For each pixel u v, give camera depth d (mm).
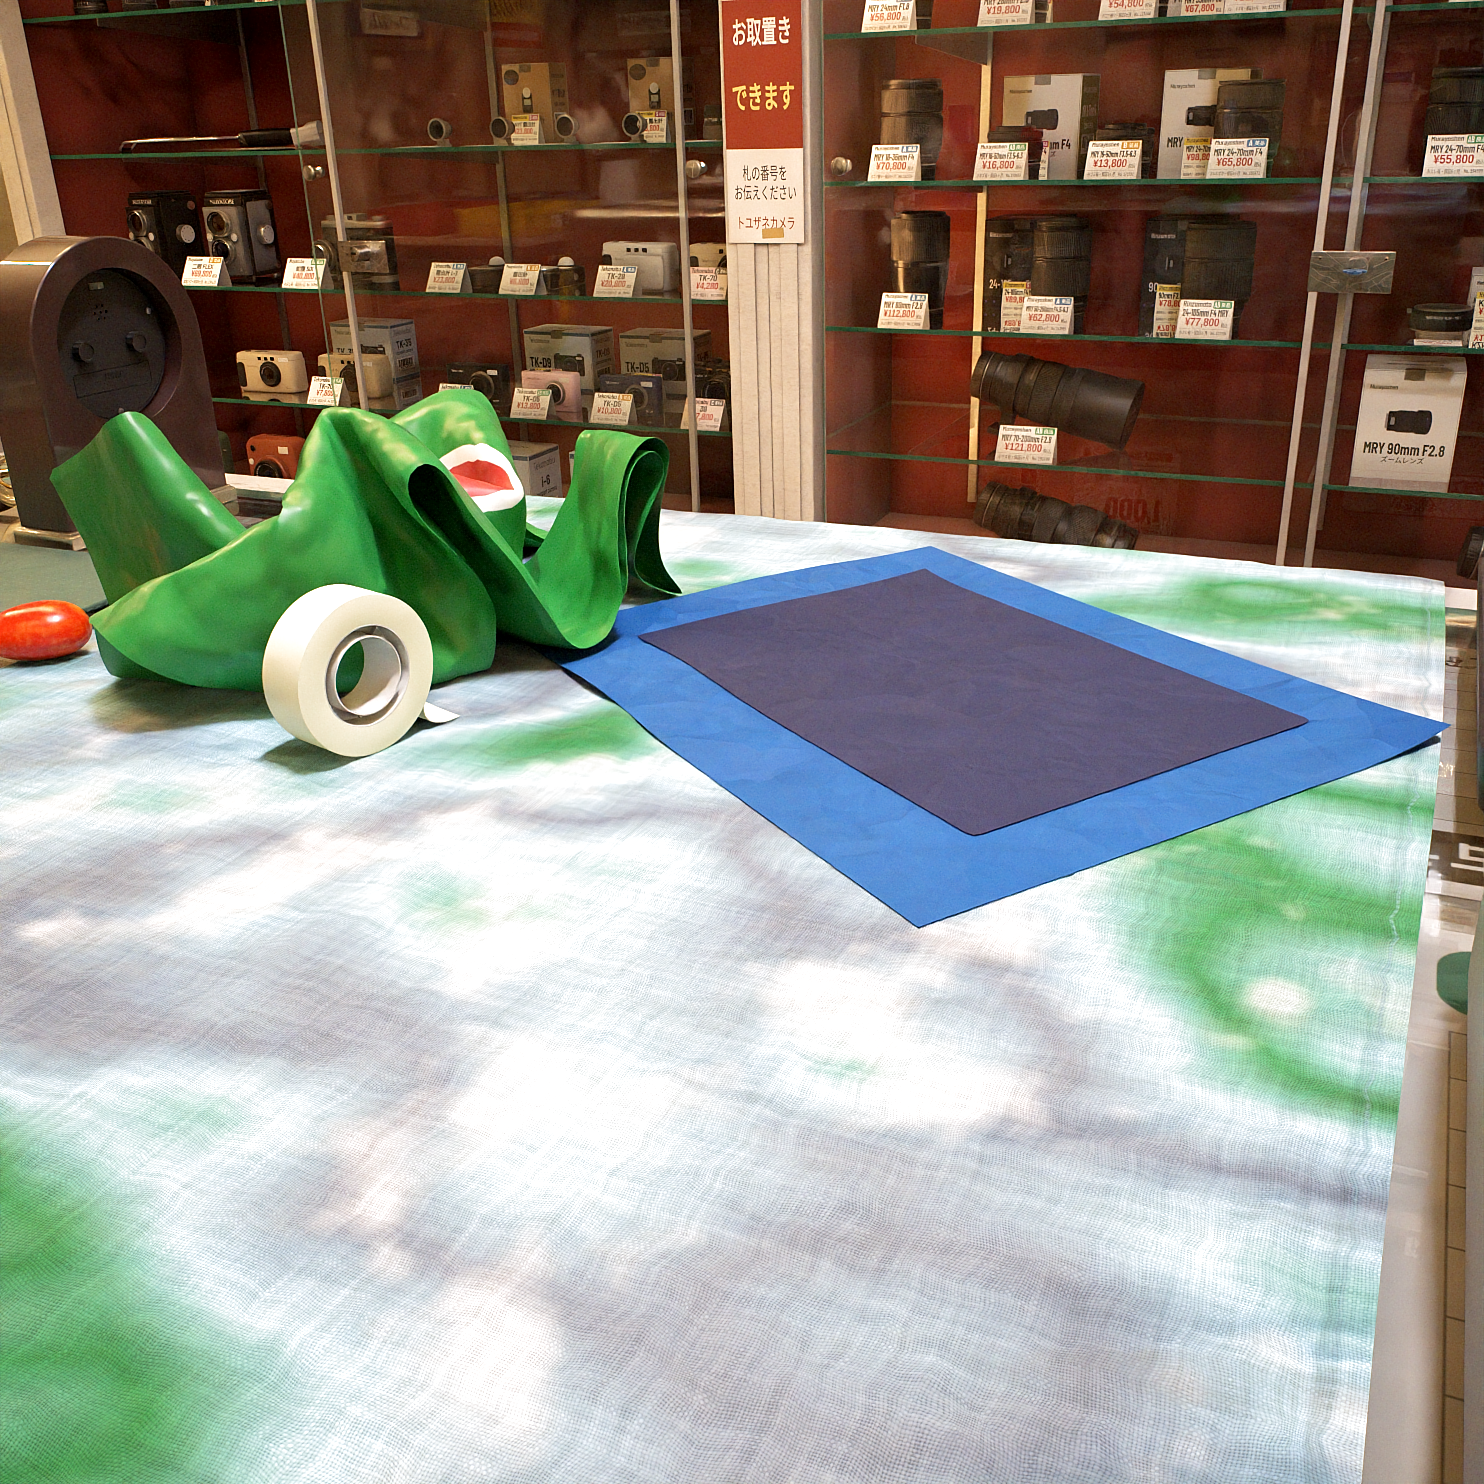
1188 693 515
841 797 448
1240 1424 234
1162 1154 294
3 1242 280
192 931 386
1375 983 348
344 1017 347
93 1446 237
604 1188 289
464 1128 308
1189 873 399
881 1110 309
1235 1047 326
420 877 406
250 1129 309
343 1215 284
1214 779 451
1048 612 602
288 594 495
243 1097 320
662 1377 246
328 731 472
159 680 550
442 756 486
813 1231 277
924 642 571
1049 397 1914
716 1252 272
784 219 1838
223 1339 256
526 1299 263
